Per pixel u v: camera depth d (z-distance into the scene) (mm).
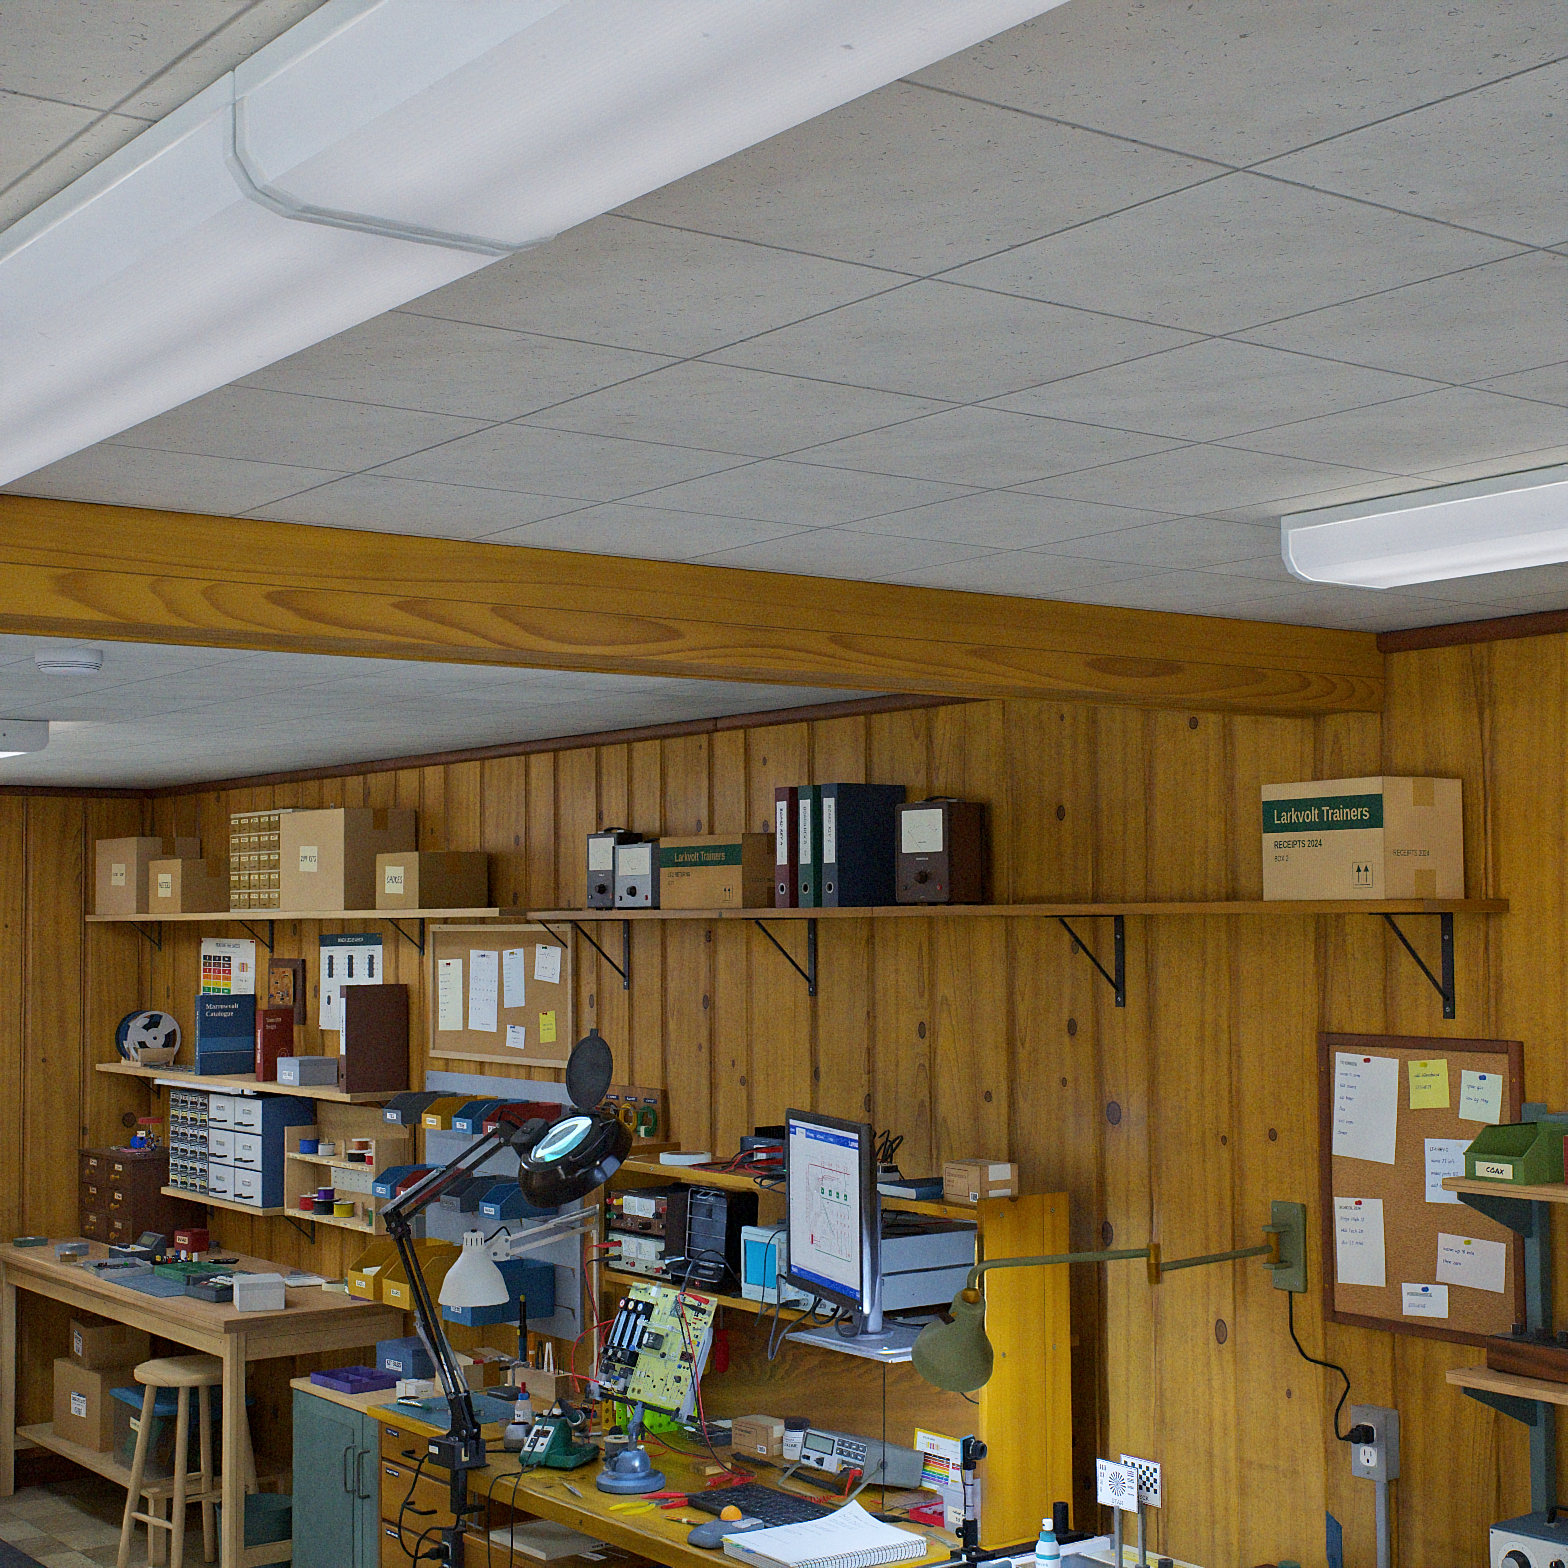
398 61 1146
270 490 2555
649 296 1773
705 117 1164
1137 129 1406
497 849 6256
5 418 1843
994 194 1529
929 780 4847
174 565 2674
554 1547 4648
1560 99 1360
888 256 1670
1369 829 3676
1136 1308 4339
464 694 4854
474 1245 5074
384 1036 6575
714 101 1141
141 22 1229
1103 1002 4427
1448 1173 3777
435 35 1115
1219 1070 4190
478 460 2397
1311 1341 4008
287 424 2218
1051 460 2419
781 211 1563
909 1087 4874
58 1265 7253
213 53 1273
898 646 3300
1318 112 1379
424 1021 6557
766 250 1653
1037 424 2242
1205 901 4227
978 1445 3979
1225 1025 4181
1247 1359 4123
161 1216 7609
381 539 2830
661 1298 4638
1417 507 2604
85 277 1495
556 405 2144
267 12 1216
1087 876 4469
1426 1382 3816
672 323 1853
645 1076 5662
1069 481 2536
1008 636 3423
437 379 2038
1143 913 4057
